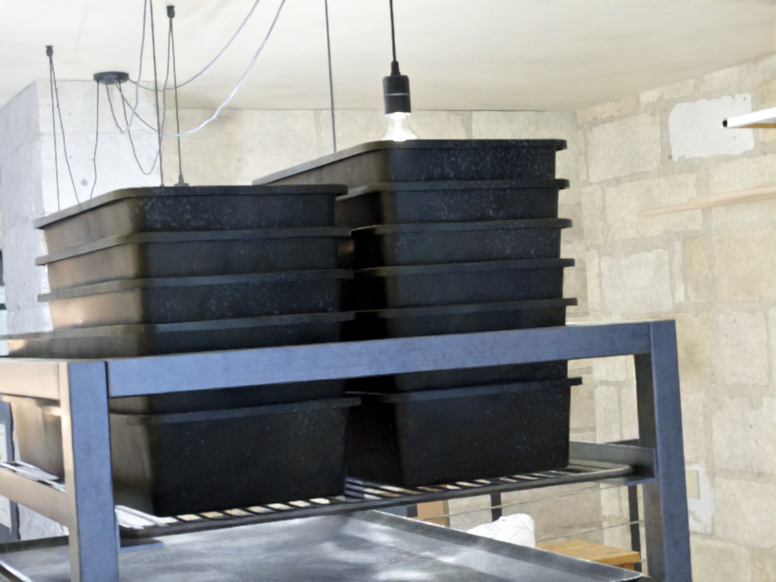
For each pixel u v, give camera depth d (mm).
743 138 5515
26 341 1315
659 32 4735
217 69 4915
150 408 929
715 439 5769
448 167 1026
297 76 5159
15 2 3748
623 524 6079
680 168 5899
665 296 6021
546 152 1060
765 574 5533
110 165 4986
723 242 5661
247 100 5649
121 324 965
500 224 1031
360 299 1049
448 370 980
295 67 4972
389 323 1007
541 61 5162
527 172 1054
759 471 5543
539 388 1040
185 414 926
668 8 4359
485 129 6353
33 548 1430
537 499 5794
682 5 4327
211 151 5791
